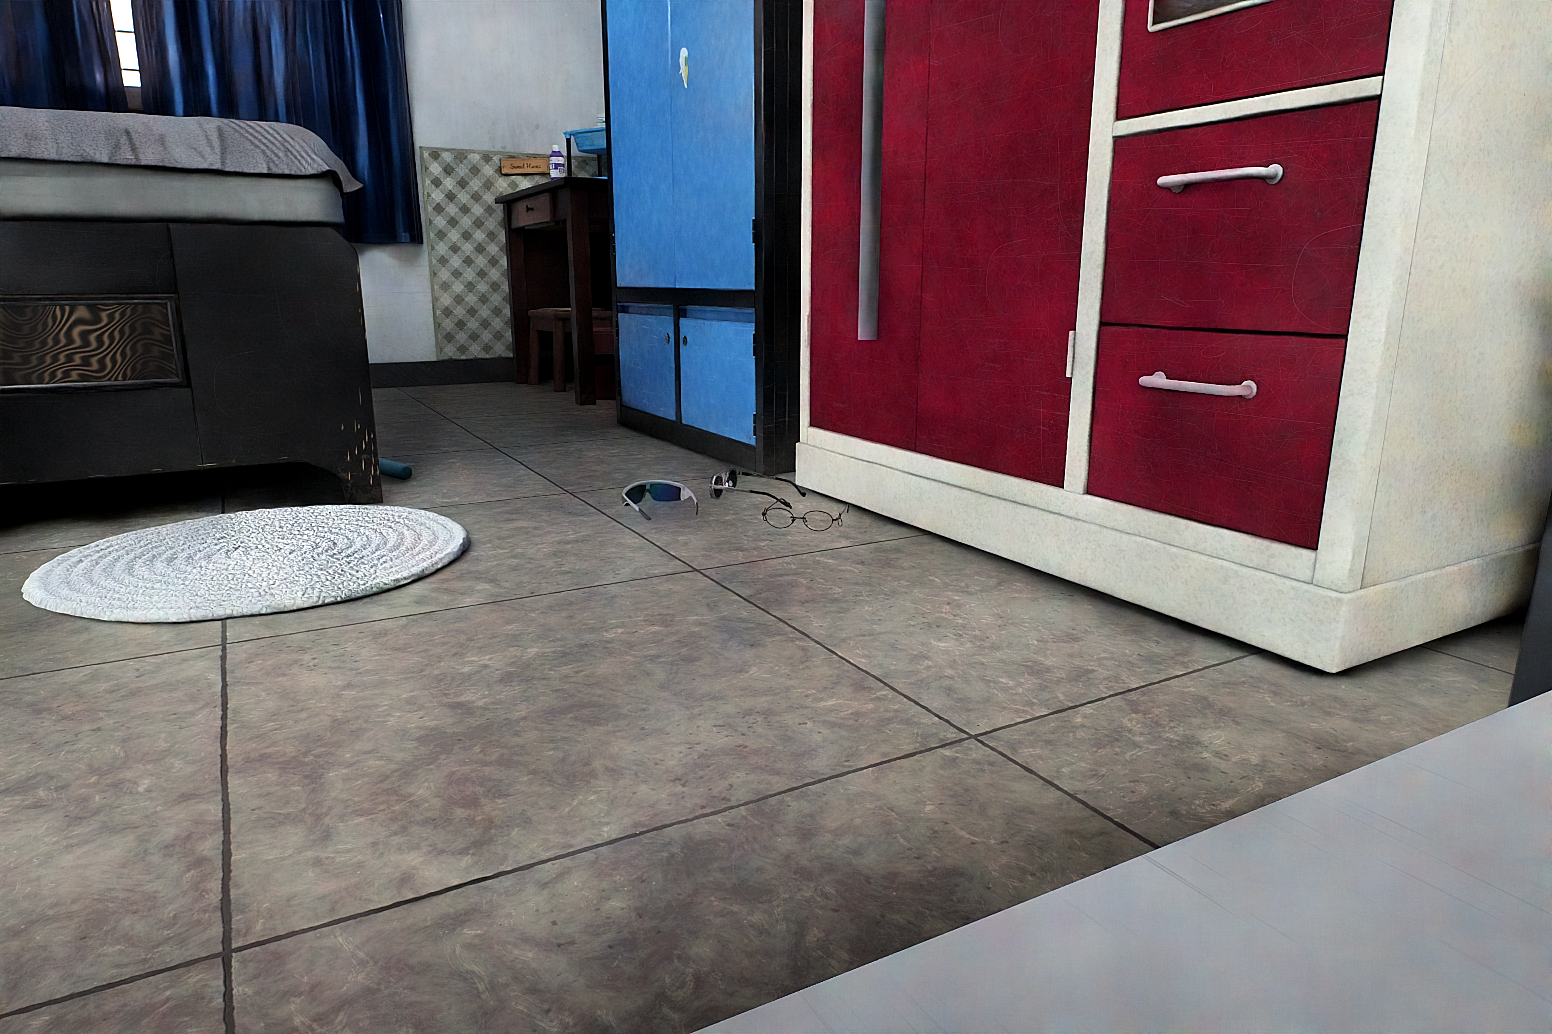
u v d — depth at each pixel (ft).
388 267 12.244
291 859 2.297
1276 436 3.386
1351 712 3.094
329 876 2.232
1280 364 3.340
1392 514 3.272
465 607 4.086
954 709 3.118
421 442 8.277
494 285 12.918
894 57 4.972
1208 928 0.910
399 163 11.604
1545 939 0.891
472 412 10.178
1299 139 3.184
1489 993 0.823
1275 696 3.215
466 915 2.097
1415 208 2.954
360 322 5.719
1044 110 4.134
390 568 4.511
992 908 2.124
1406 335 3.080
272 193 5.397
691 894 2.173
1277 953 0.875
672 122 7.382
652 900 2.151
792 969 1.935
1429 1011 0.803
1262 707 3.131
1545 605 1.576
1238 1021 0.794
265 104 11.032
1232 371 3.506
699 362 7.478
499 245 12.838
